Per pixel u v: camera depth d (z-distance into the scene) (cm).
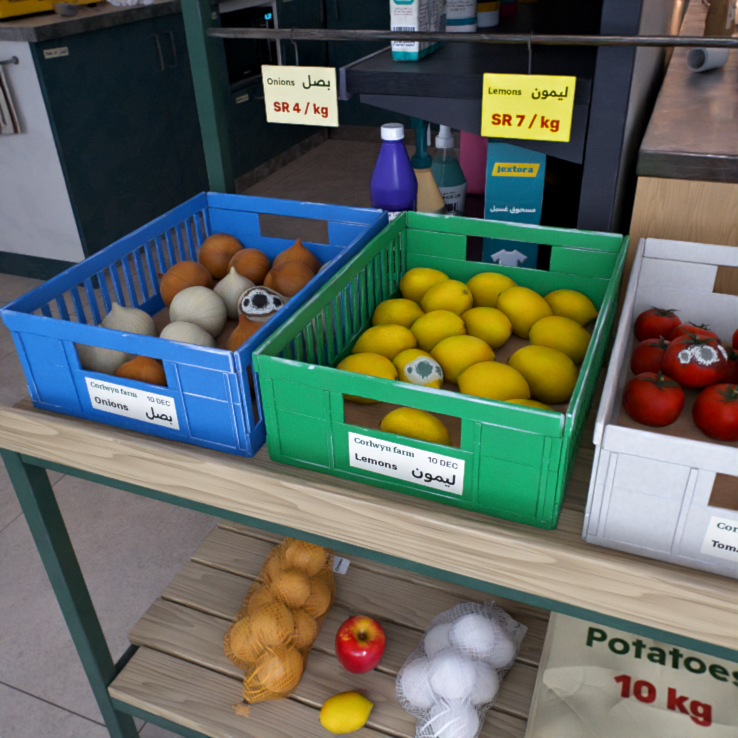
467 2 116.4
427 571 65.7
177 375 71.0
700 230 93.1
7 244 279.8
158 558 157.1
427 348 84.6
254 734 97.2
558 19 135.6
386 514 61.9
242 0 331.3
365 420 76.8
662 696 83.8
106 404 77.6
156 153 291.6
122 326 86.8
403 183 110.5
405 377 77.9
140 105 278.3
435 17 106.0
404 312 88.3
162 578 152.2
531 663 105.1
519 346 88.6
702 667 86.6
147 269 287.6
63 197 256.5
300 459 71.4
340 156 411.2
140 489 76.1
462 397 59.7
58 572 91.6
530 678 102.7
